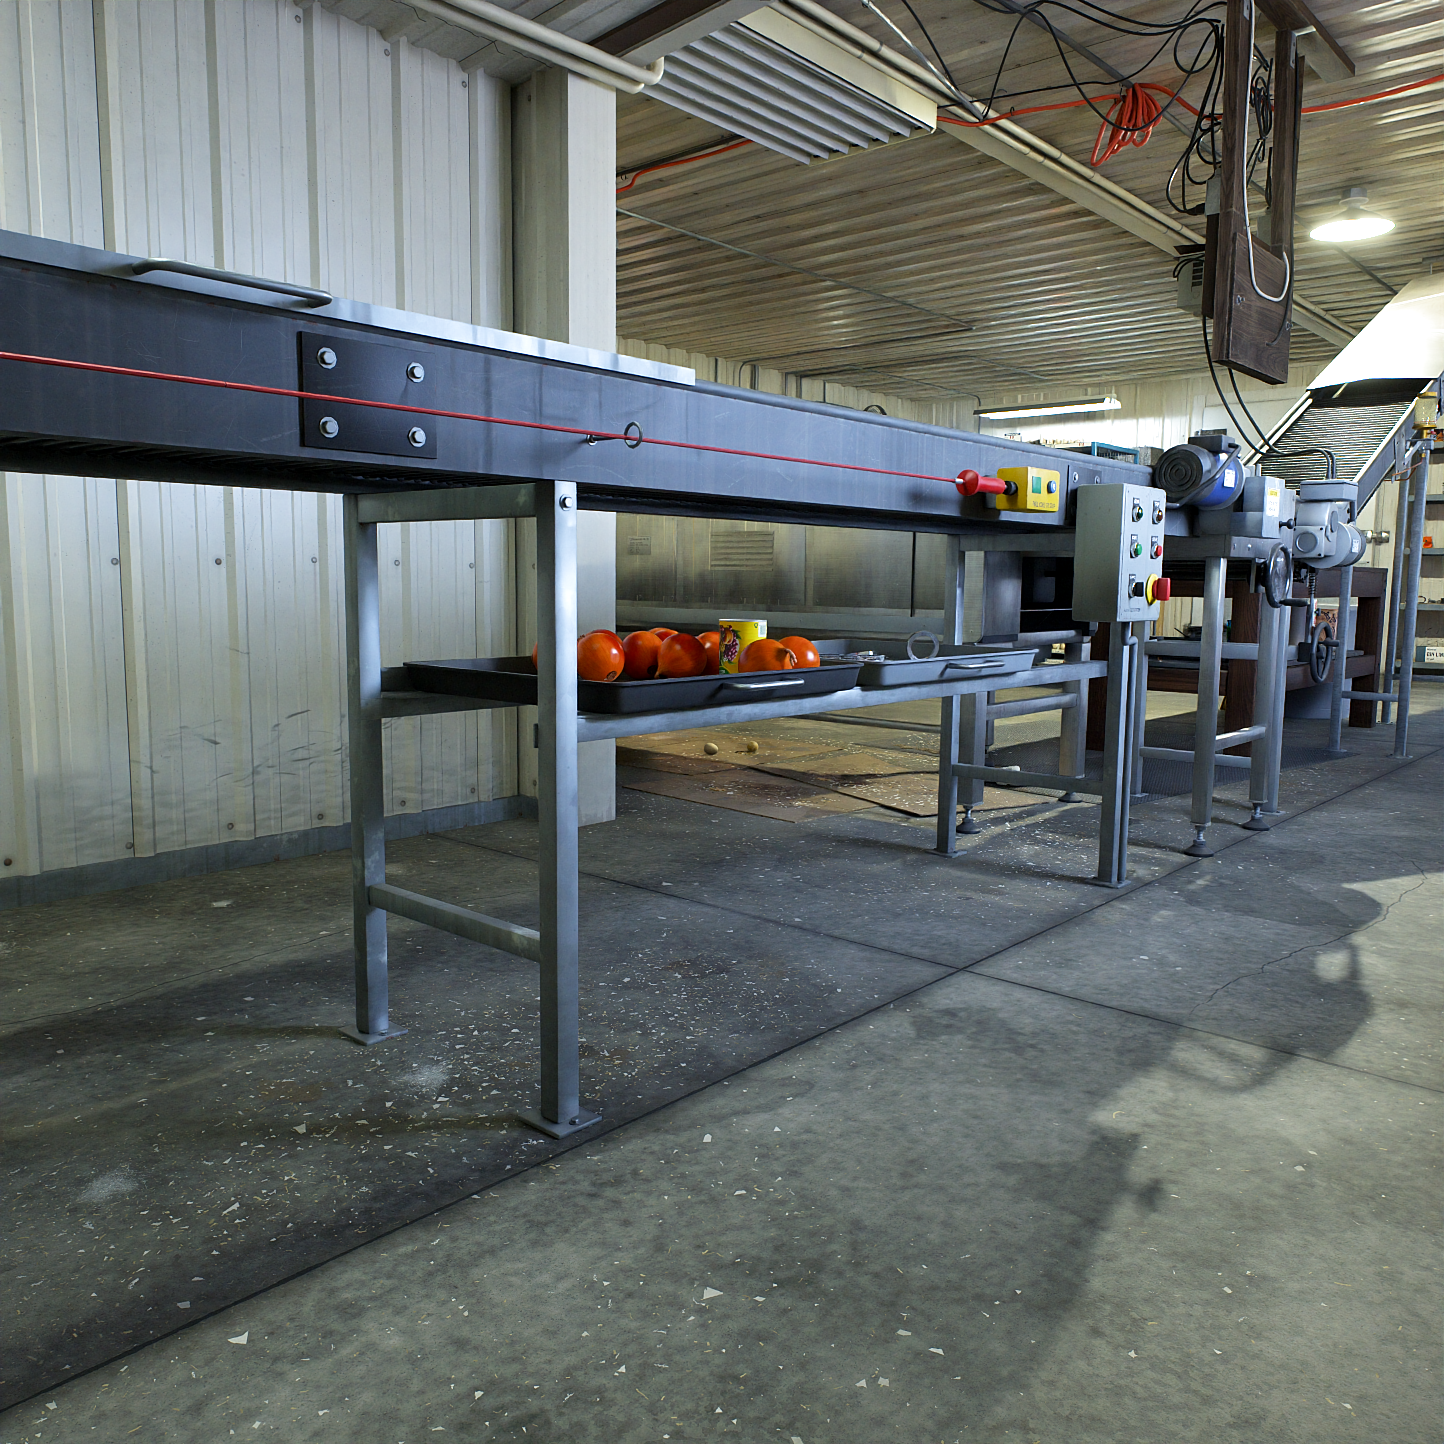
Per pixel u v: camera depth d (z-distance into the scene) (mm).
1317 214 5574
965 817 3242
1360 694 4811
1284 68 3643
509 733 3334
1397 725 4726
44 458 1387
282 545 2788
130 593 2525
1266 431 9576
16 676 2374
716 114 3847
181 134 2534
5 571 2351
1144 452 10041
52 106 2349
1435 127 4549
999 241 6236
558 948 1446
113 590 2515
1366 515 9149
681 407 1522
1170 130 4612
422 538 3071
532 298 3192
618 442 1447
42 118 2338
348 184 2828
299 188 2742
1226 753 4451
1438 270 6610
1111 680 2642
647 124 4681
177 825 2657
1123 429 10479
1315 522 3291
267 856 2804
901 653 2516
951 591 2890
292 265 2742
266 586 2763
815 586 3466
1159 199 5384
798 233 6130
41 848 2450
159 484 2565
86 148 2401
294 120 2719
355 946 1752
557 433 1375
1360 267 6411
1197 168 5019
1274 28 3738
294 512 2799
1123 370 9989
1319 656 3578
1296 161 3723
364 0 2720
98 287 995
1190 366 9702
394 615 3029
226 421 1085
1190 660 4761
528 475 1349
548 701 1417
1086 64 4032
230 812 2750
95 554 2478
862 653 2482
